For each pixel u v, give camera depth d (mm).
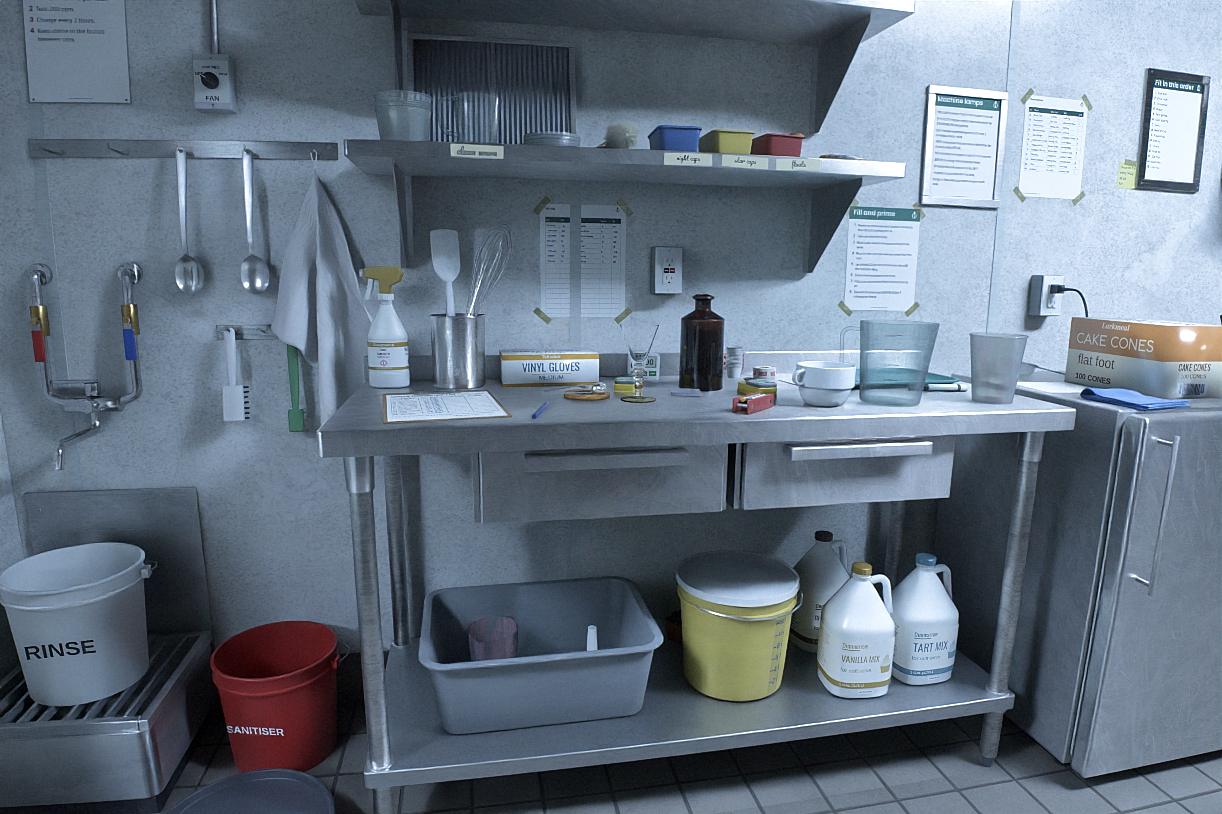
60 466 1470
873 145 1907
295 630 1805
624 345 1879
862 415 1383
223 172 1624
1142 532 1457
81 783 1411
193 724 1649
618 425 1290
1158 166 2081
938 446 1459
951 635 1657
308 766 1643
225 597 1801
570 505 1332
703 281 1887
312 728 1635
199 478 1737
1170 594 1505
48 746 1384
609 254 1827
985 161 1971
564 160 1477
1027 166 2004
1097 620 1528
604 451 1323
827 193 1811
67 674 1437
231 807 1417
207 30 1562
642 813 1534
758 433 1345
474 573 1915
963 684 1673
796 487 1414
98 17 1510
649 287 1863
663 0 1531
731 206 1865
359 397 1521
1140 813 1502
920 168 1944
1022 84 1957
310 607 1848
